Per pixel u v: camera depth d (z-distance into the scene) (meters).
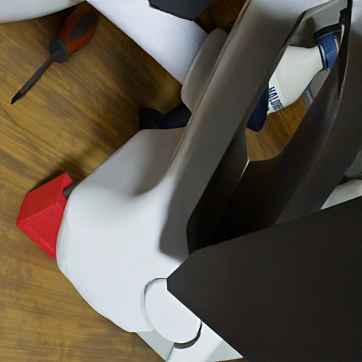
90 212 0.080
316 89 0.965
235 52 0.056
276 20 0.054
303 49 0.504
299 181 0.060
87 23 0.337
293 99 0.526
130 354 0.330
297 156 0.075
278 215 0.062
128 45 0.449
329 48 0.485
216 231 0.083
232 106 0.058
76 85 0.349
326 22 0.783
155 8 0.079
